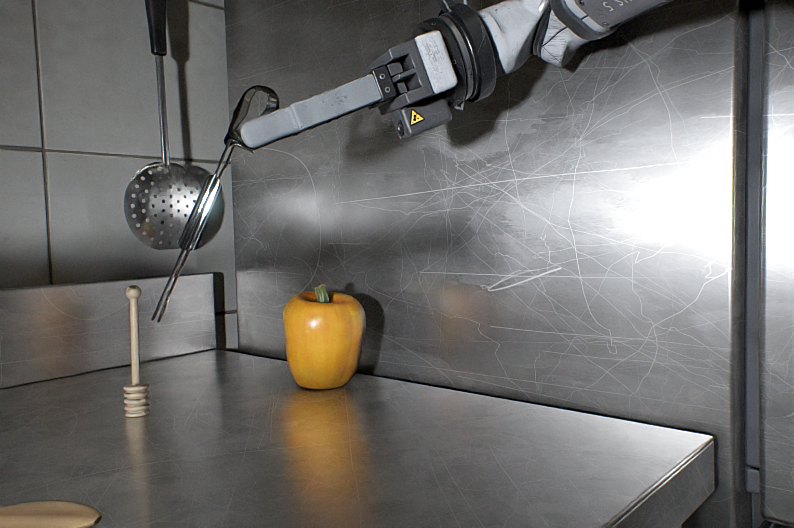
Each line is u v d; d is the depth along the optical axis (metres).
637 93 0.534
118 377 0.732
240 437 0.513
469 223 0.643
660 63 0.522
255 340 0.865
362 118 0.723
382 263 0.717
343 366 0.642
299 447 0.486
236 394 0.644
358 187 0.733
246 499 0.397
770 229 0.483
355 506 0.383
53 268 0.753
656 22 0.522
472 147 0.635
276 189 0.821
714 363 0.510
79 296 0.749
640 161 0.535
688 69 0.509
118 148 0.806
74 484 0.429
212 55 0.902
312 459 0.460
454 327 0.661
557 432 0.507
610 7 0.436
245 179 0.858
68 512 0.369
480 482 0.413
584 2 0.447
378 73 0.467
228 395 0.641
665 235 0.527
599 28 0.466
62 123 0.758
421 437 0.501
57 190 0.755
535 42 0.512
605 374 0.565
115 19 0.802
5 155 0.715
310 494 0.401
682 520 0.443
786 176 0.475
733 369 0.503
